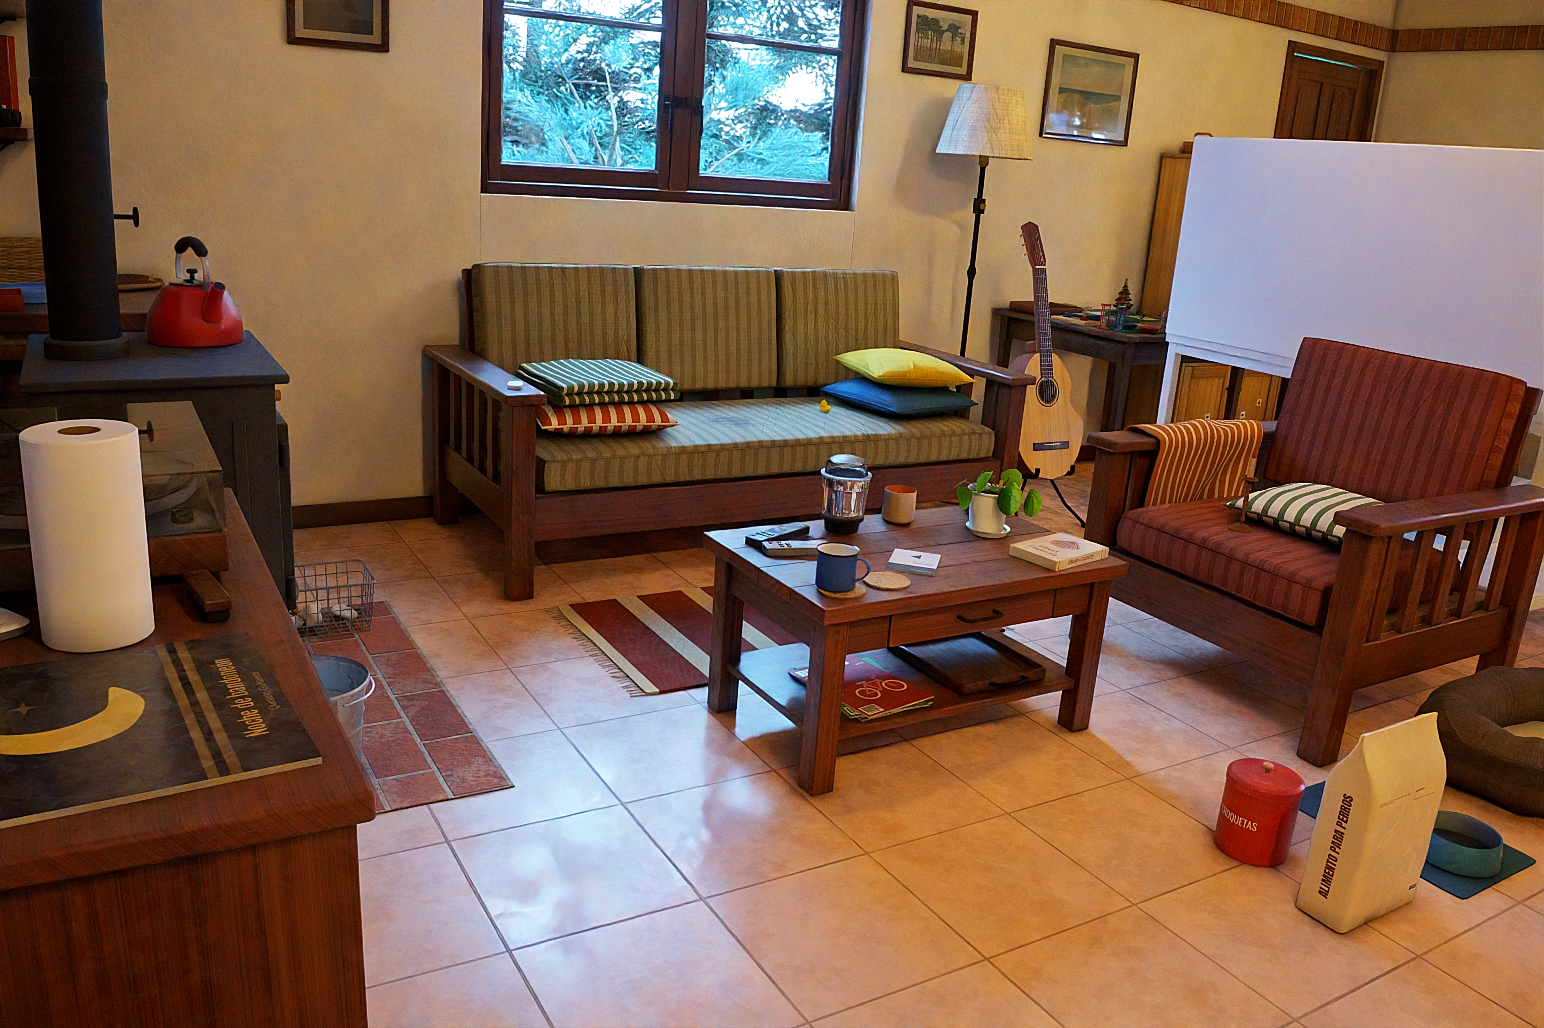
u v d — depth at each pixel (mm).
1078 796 2524
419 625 3169
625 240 4180
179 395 2158
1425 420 3057
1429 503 2742
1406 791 2054
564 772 2473
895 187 4692
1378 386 3177
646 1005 1802
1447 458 3002
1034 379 4140
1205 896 2185
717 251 4375
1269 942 2056
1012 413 4159
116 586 1198
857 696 2598
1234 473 3429
